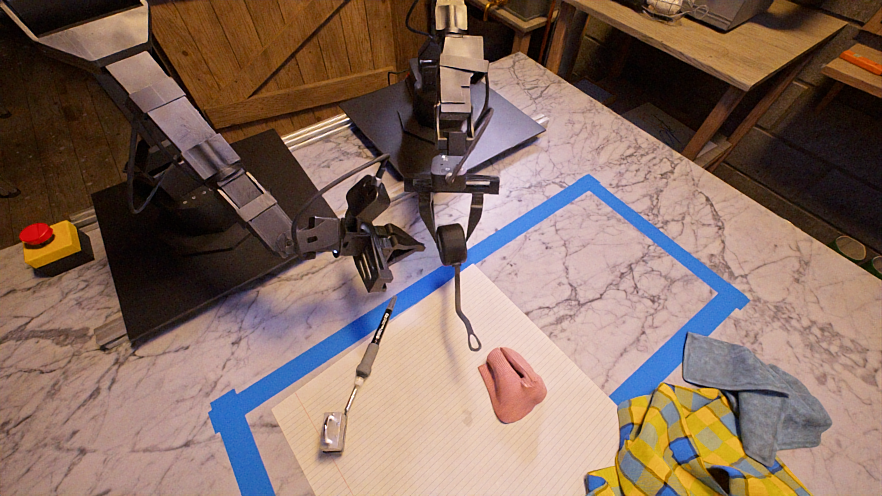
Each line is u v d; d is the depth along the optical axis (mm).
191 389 574
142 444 530
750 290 702
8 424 541
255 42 1544
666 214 806
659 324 657
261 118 1771
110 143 1944
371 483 509
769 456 522
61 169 1827
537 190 837
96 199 739
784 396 546
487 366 597
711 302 685
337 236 480
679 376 605
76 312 641
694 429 556
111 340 601
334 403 567
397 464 523
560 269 717
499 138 881
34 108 2087
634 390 590
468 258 726
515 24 1539
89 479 506
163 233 685
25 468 512
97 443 530
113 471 511
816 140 1400
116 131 1999
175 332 625
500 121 919
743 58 1056
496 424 556
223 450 528
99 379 579
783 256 749
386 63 1855
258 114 1750
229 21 1453
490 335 636
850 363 627
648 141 945
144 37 373
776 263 739
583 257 735
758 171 1601
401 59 2184
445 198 815
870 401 592
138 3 381
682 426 541
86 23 348
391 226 547
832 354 635
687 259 738
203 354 605
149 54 379
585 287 696
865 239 1429
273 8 1481
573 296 684
